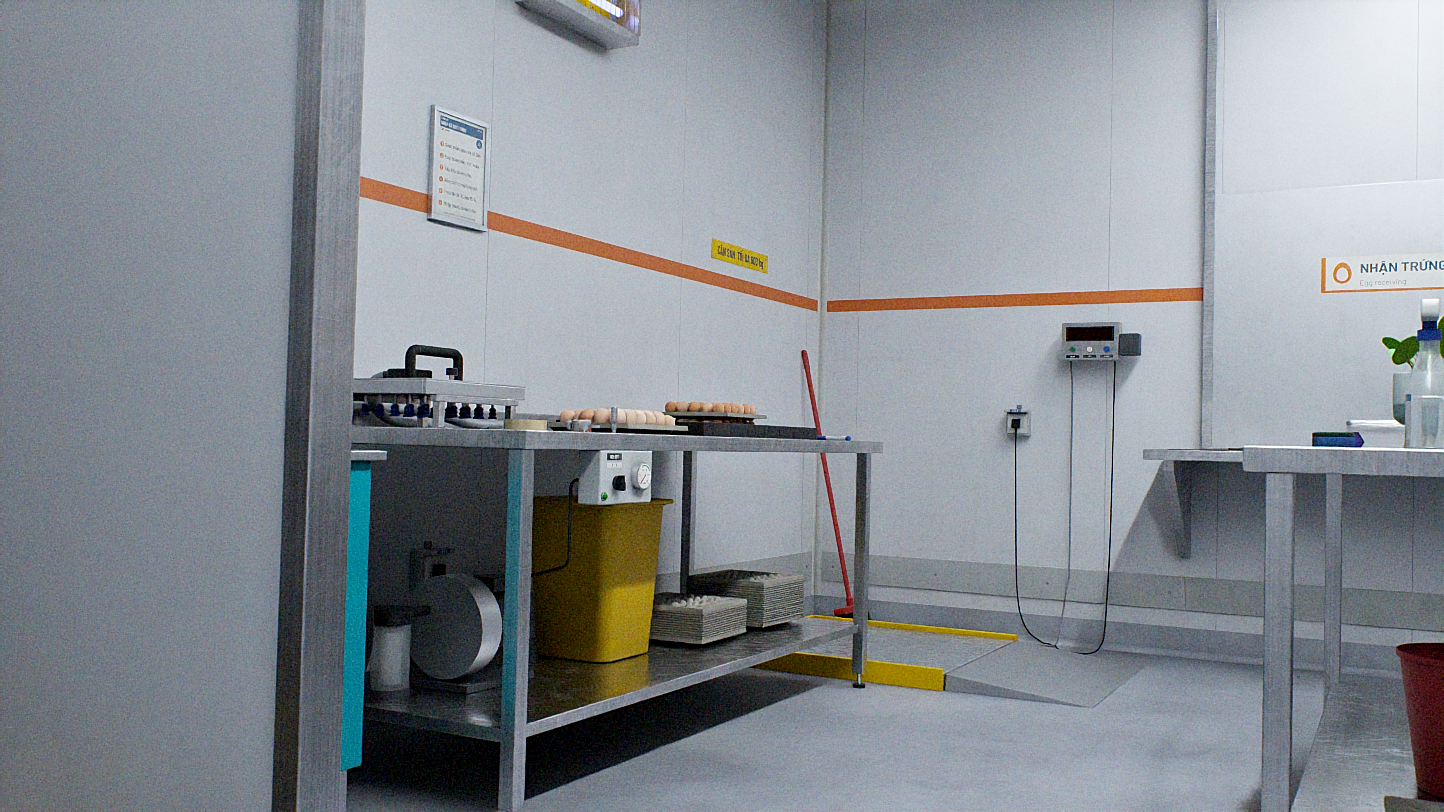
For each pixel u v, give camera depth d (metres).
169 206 1.434
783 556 5.593
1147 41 5.250
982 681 4.218
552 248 4.070
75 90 1.527
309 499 1.298
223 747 1.358
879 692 4.194
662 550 4.693
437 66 3.580
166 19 1.449
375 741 3.352
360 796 2.842
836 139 5.928
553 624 3.457
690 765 3.187
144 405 1.443
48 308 1.537
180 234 1.423
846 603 5.604
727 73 5.105
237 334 1.371
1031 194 5.465
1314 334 4.869
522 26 3.922
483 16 3.756
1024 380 5.451
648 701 3.955
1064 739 3.578
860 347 5.830
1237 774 3.235
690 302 4.859
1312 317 4.875
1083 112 5.369
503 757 2.599
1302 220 4.904
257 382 1.353
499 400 3.024
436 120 3.553
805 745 3.429
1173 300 5.161
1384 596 4.746
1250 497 4.993
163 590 1.415
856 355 5.838
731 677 4.395
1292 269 4.915
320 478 1.311
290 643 1.301
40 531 1.529
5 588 1.559
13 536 1.555
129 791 1.431
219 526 1.374
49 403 1.529
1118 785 3.099
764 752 3.340
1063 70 5.417
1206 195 5.067
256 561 1.344
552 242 4.068
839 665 4.421
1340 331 4.825
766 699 4.032
